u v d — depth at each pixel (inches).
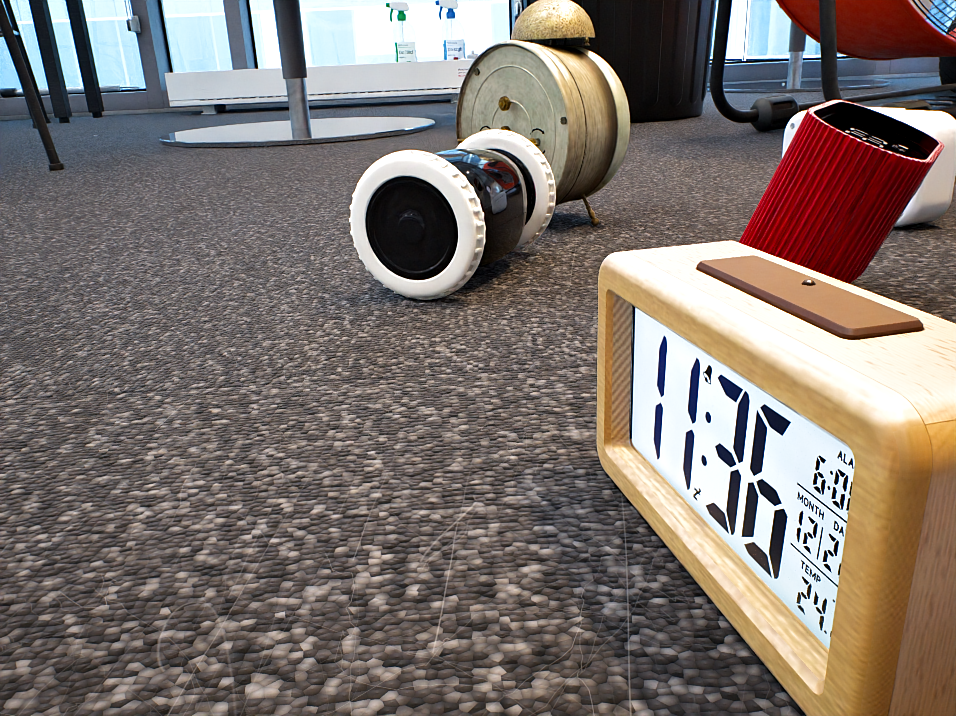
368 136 59.35
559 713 6.79
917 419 5.19
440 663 7.41
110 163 51.11
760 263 8.41
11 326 18.16
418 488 10.47
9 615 8.35
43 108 100.25
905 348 6.13
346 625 7.97
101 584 8.79
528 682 7.14
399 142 56.13
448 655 7.51
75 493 10.74
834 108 16.55
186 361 15.46
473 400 13.10
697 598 8.13
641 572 8.58
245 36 113.32
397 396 13.39
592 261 21.53
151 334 17.16
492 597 8.29
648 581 8.43
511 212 19.63
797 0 47.11
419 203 17.71
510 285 19.62
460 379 13.98
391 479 10.73
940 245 21.54
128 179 42.86
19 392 14.30
